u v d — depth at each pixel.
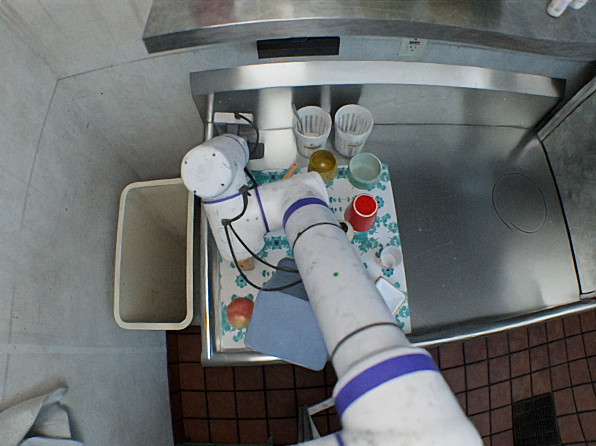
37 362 0.675
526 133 1.141
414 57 0.896
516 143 1.125
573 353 1.672
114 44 0.750
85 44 0.725
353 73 0.924
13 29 0.638
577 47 0.453
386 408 0.309
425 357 0.362
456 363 1.697
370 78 0.931
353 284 0.472
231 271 0.991
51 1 0.593
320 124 1.125
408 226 1.029
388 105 1.039
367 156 1.032
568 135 0.968
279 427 1.613
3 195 0.622
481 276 0.979
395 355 0.355
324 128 1.057
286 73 0.919
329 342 0.439
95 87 0.888
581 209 0.942
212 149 0.626
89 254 1.009
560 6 0.440
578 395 1.593
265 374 1.700
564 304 0.941
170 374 1.570
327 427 1.612
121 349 1.139
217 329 0.916
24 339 0.646
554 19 0.456
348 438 0.298
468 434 0.271
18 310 0.641
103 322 1.046
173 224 1.539
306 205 0.650
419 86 0.948
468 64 0.909
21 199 0.685
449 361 1.702
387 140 1.119
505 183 1.074
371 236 1.020
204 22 0.434
